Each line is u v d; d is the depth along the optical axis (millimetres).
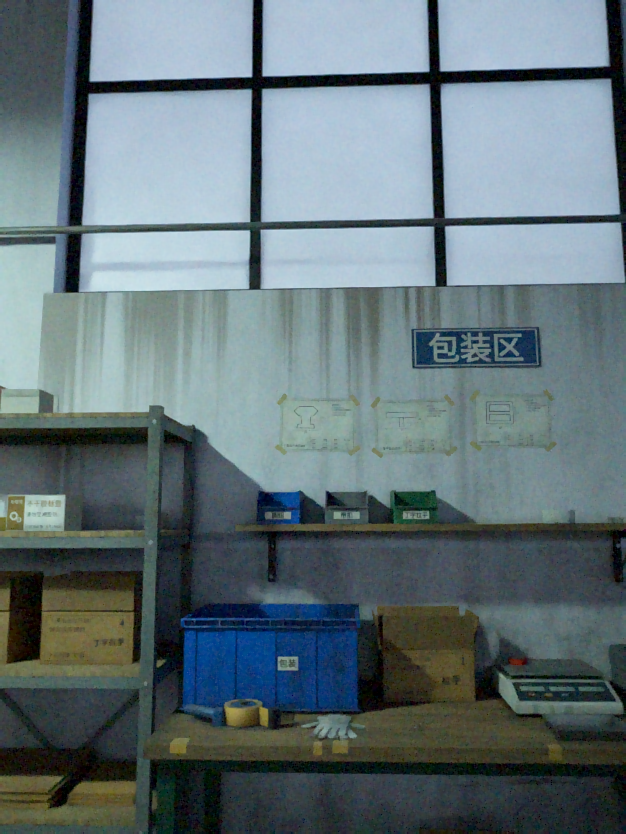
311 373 2781
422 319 2795
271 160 3083
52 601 2288
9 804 2172
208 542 2699
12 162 2973
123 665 2239
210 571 2683
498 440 2709
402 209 3023
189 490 2717
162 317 2842
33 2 3083
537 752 1828
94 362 2826
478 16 3144
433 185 3005
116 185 3096
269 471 2730
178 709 2208
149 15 3215
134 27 3209
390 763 1866
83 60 3164
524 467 2691
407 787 2538
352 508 2456
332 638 2192
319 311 2818
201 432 2765
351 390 2764
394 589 2644
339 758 1846
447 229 3001
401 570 2653
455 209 3013
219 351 2811
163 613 2667
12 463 2778
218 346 2814
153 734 1952
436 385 2753
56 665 2242
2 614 2290
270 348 2804
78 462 2768
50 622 2282
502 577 2634
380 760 1841
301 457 2733
